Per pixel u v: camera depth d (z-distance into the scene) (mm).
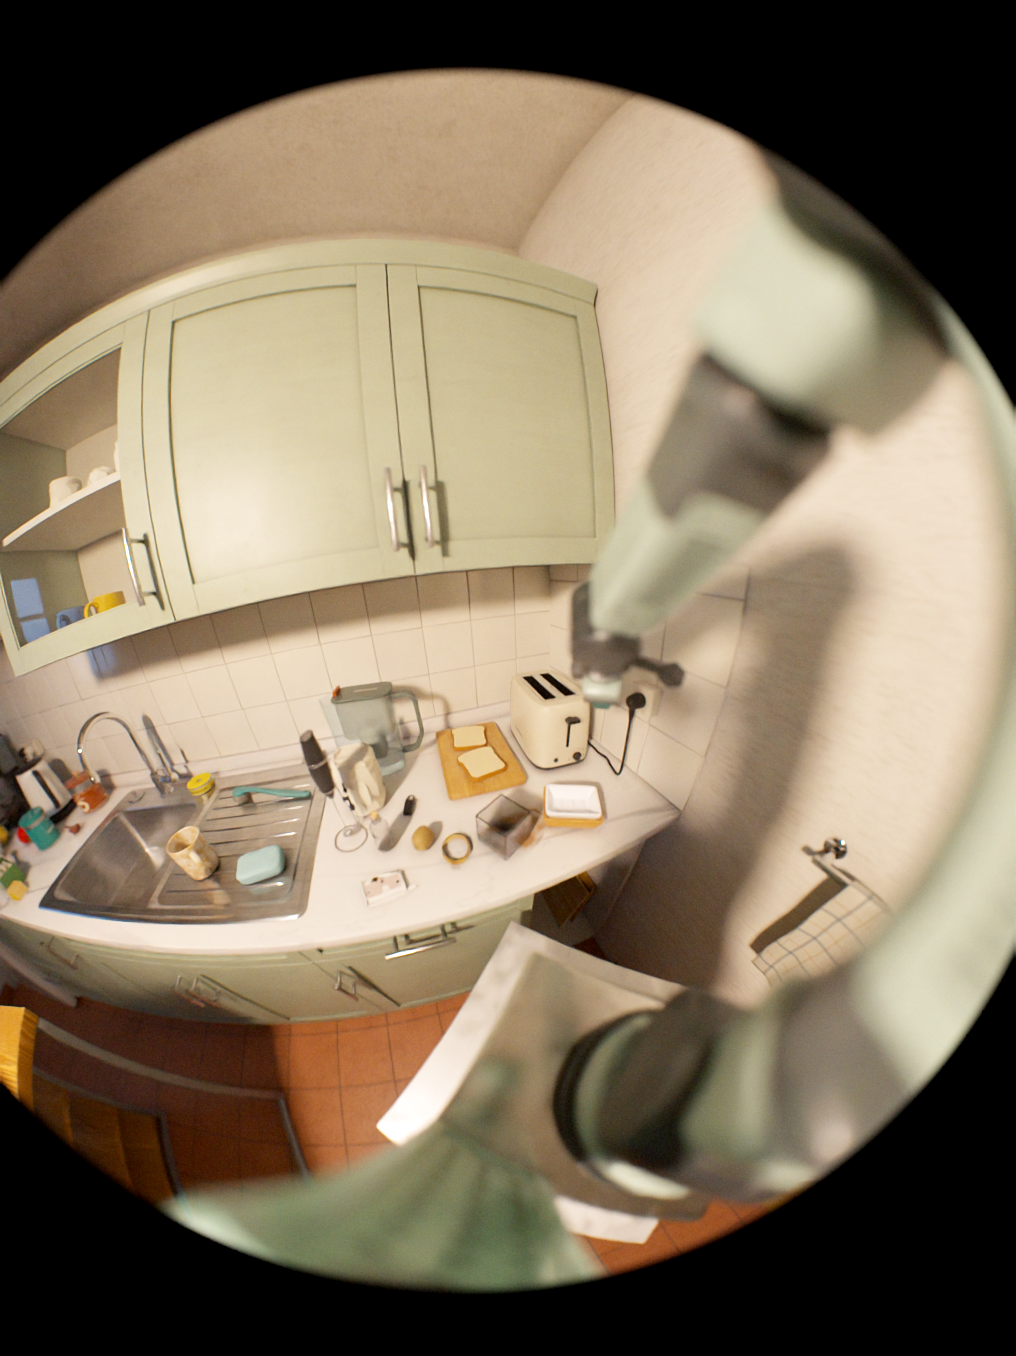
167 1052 354
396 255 236
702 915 443
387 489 387
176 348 212
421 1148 55
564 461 484
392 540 419
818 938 177
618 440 476
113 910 292
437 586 795
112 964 303
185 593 377
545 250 351
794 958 200
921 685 121
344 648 782
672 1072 54
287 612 702
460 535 489
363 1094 436
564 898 913
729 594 359
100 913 273
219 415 296
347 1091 438
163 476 296
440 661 878
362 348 314
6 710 413
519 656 950
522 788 659
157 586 355
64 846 382
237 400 296
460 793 638
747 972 307
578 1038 159
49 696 495
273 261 182
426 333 331
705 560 124
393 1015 704
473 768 699
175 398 254
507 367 388
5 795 376
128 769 675
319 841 540
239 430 319
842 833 208
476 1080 135
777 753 316
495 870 465
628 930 703
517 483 479
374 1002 581
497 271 286
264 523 389
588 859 458
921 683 121
